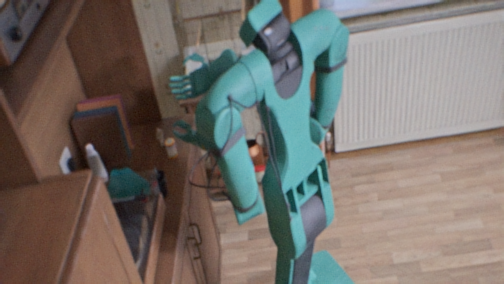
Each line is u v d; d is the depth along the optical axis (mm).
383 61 2577
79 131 1805
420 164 2956
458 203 2720
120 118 1832
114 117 1782
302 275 1794
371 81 2643
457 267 2451
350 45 2512
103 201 1046
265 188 1493
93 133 1812
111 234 1079
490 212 2650
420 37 2509
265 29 1243
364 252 2584
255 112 2850
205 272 2095
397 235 2629
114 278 1083
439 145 3043
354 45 2514
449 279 2412
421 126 2836
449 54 2581
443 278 2420
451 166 2912
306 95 1367
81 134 1812
